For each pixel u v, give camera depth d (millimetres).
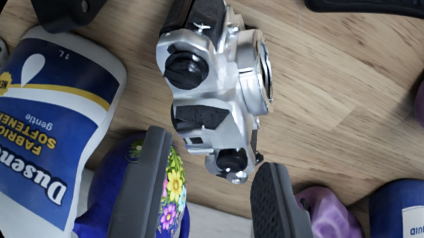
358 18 215
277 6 220
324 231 350
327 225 347
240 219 472
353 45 234
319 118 301
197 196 449
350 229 375
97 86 241
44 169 187
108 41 262
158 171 128
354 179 373
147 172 123
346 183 382
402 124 291
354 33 226
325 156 345
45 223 171
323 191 365
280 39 242
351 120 297
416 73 241
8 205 157
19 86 205
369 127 301
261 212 151
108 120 249
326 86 270
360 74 255
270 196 146
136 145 320
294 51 248
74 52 242
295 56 252
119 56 274
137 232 98
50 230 172
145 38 256
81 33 258
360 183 379
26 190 171
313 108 292
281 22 230
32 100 206
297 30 233
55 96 216
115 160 306
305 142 331
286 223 128
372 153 331
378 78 254
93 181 304
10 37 264
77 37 252
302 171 372
